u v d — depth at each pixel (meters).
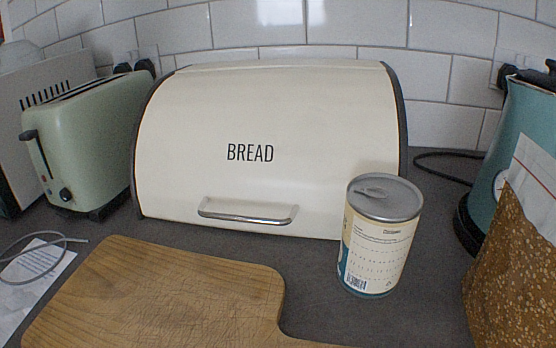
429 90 0.499
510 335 0.147
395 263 0.238
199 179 0.352
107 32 0.574
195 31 0.541
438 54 0.461
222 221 0.363
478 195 0.294
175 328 0.227
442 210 0.374
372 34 0.476
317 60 0.451
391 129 0.306
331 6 0.467
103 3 0.538
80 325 0.219
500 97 0.461
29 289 0.267
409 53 0.476
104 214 0.392
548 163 0.139
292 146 0.326
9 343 0.194
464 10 0.404
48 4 0.555
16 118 0.378
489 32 0.408
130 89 0.432
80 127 0.339
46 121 0.315
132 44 0.580
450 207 0.378
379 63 0.421
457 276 0.269
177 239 0.361
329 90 0.345
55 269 0.304
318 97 0.341
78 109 0.333
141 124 0.379
